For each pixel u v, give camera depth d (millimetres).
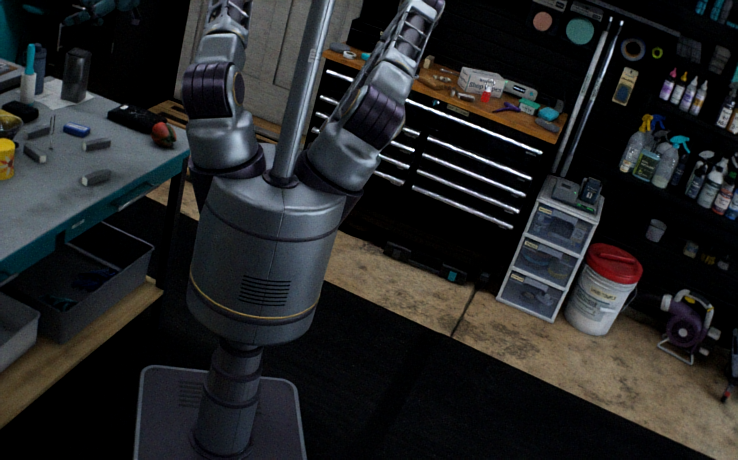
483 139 3742
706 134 3762
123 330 3163
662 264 4113
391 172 3985
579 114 3972
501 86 3855
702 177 3620
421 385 3346
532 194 3762
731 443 3487
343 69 3858
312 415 3027
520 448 3143
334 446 2912
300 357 3310
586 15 3667
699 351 3963
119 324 2856
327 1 1699
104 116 2788
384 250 4186
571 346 3889
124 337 3128
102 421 2712
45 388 2487
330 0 1700
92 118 2751
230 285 1938
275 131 4734
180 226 3940
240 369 2203
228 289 1945
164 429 2391
